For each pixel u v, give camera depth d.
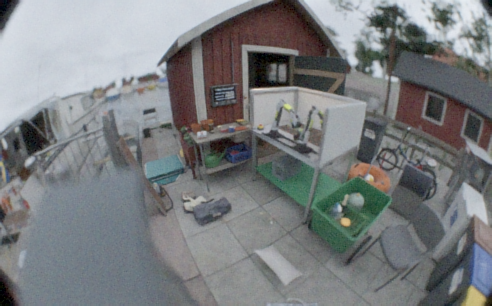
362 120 1.827
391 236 1.183
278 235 1.918
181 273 1.445
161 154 3.781
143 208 0.319
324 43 3.284
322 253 1.636
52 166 2.215
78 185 0.320
